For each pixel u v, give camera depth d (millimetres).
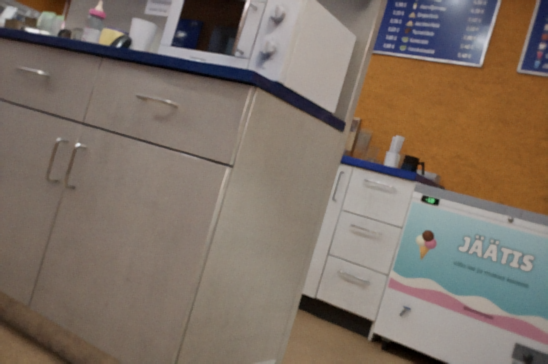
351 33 1838
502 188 3331
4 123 1916
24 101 1880
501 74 3431
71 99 1766
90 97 1727
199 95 1514
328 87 1800
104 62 1717
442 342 2741
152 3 2410
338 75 1833
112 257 1582
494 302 2653
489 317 2654
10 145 1882
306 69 1672
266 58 1602
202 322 1494
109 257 1587
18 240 1790
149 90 1607
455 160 3490
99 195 1643
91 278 1610
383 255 3070
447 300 2758
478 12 3542
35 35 1871
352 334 3092
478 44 3513
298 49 1614
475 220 2750
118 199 1604
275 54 1589
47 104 1820
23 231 1785
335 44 1773
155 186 1543
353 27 1920
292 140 1643
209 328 1527
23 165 1833
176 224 1487
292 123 1622
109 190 1626
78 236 1661
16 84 1916
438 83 3615
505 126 3375
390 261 3046
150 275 1505
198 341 1500
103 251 1602
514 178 3307
